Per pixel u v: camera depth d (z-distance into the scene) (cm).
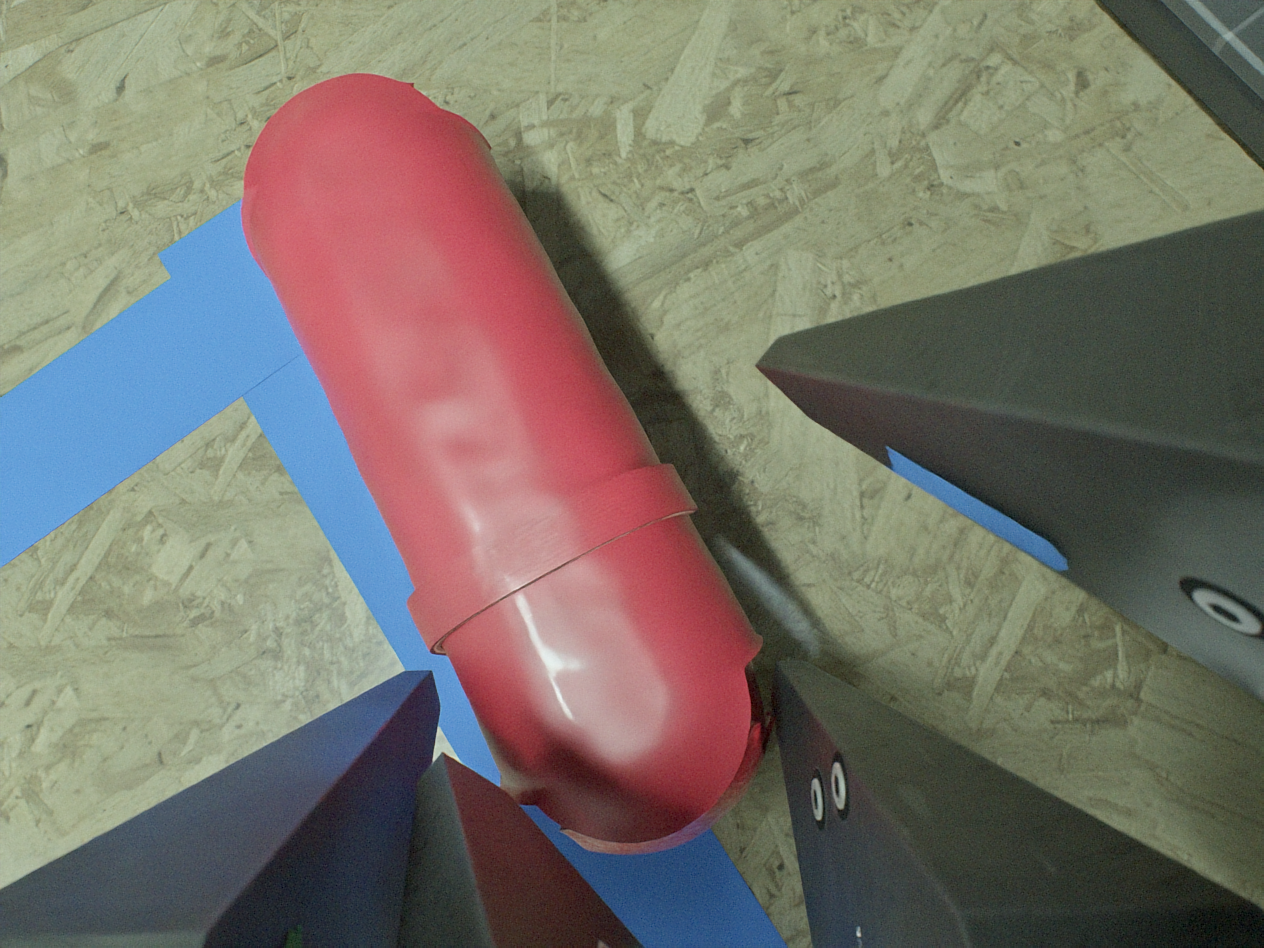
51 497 22.7
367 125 16.5
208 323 23.2
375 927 12.4
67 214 24.2
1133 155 21.8
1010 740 19.6
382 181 16.2
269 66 24.5
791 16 23.3
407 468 15.3
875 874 10.0
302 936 9.7
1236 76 20.7
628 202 22.8
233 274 23.4
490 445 15.1
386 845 13.1
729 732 14.3
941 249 21.8
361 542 21.8
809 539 20.8
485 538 14.9
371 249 16.0
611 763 14.0
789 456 21.2
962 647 20.1
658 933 19.5
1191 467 6.2
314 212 16.3
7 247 24.2
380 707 14.1
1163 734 19.4
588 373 16.0
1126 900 7.7
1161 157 21.7
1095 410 6.8
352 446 16.4
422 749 15.5
